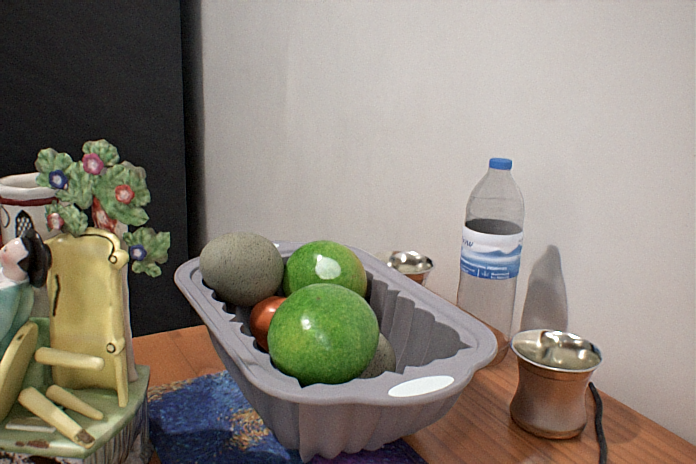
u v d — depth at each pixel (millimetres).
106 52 1232
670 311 491
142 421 413
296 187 1030
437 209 723
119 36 1235
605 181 528
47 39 1178
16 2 1140
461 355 426
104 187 358
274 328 408
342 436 406
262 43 1081
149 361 565
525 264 616
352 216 887
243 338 437
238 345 422
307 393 370
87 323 385
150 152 1321
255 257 513
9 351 335
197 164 1460
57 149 1236
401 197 781
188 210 1561
